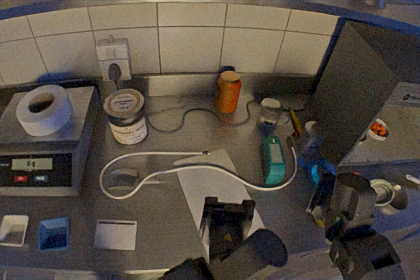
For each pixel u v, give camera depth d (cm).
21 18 57.2
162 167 70.4
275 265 26.8
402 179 75.6
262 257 26.7
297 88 94.7
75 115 65.0
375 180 71.1
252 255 26.4
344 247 31.8
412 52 61.0
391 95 51.8
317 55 84.9
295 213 65.3
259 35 76.3
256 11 69.6
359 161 75.7
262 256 26.8
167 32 71.3
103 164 68.7
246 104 89.8
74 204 59.8
